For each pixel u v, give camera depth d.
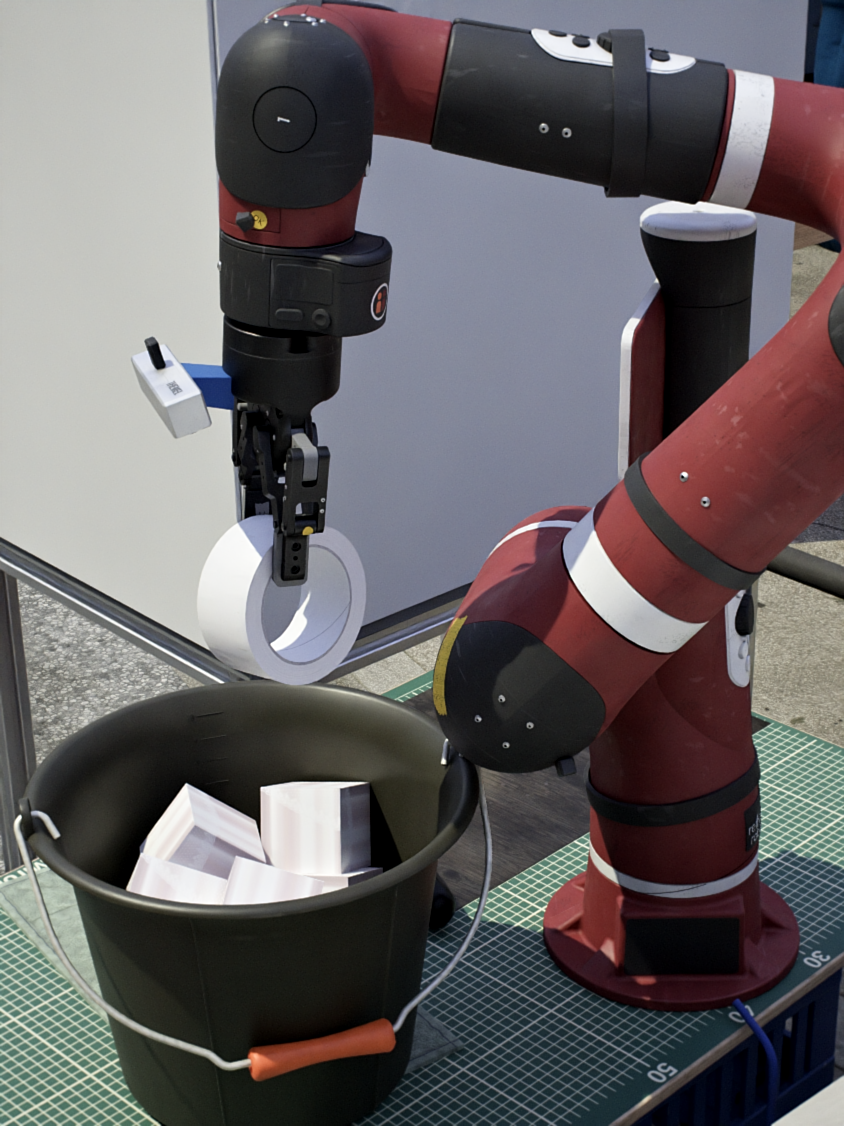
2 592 2.560
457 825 1.407
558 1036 1.581
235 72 1.200
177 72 1.896
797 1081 1.948
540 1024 1.595
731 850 1.601
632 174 1.335
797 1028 1.917
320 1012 1.406
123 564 2.233
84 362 2.171
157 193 1.977
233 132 1.206
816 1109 1.340
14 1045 1.582
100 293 2.107
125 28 1.937
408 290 2.096
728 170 1.331
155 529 2.162
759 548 1.290
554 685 1.353
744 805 1.600
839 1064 2.811
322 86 1.190
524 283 2.208
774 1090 1.568
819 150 1.319
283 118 1.190
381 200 2.034
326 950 1.378
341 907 1.363
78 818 1.503
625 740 1.586
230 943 1.359
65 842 1.456
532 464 2.304
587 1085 1.527
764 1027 1.869
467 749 1.413
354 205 1.243
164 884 1.440
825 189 1.322
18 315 2.246
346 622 1.375
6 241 2.219
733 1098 1.981
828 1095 1.361
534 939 1.698
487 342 2.197
